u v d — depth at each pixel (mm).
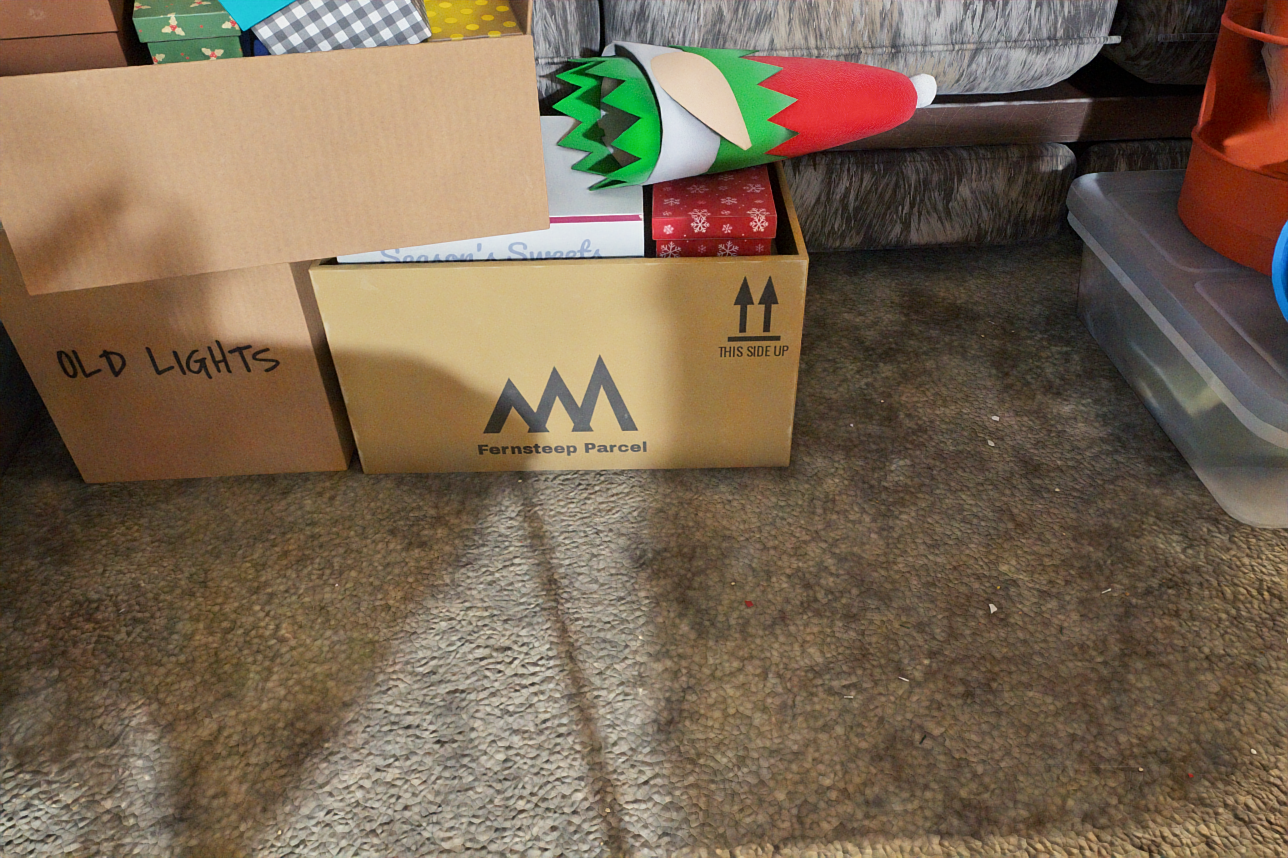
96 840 654
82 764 701
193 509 919
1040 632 773
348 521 899
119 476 952
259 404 905
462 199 738
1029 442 965
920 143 1154
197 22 665
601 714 723
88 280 688
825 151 1170
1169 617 781
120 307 834
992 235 1211
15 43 625
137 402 897
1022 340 1111
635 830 650
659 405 899
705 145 803
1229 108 1042
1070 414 999
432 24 708
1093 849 630
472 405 900
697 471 943
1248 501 887
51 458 988
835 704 725
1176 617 781
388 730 717
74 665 773
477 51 695
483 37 701
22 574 857
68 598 832
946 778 674
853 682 740
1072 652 757
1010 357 1085
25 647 790
